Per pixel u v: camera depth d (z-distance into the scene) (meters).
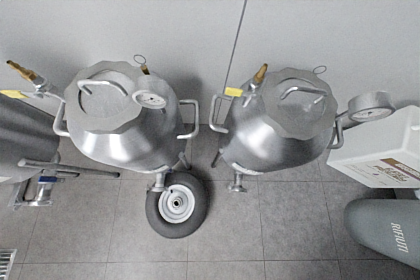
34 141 0.435
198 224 0.729
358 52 0.468
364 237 0.762
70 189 0.856
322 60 0.499
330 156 0.959
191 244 0.805
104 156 0.322
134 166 0.383
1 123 0.363
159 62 0.513
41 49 0.468
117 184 0.875
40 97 0.268
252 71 0.549
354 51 0.465
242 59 0.498
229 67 0.530
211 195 0.880
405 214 0.617
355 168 0.842
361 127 0.852
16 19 0.383
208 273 0.771
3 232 0.782
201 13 0.366
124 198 0.855
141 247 0.791
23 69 0.242
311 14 0.366
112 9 0.360
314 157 0.348
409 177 0.693
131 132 0.319
